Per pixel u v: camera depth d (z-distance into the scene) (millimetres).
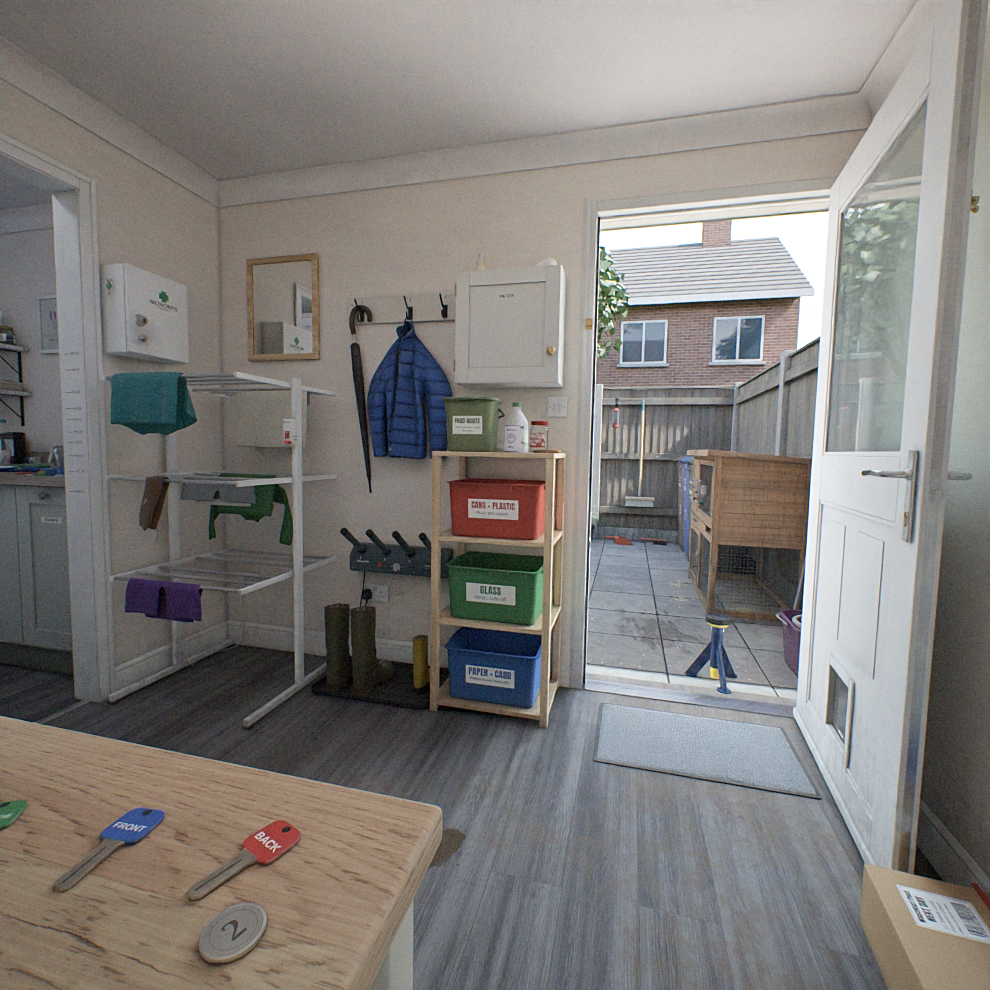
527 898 1198
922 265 1154
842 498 1610
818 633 1826
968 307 1280
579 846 1359
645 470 5987
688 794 1574
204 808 277
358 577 2500
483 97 1842
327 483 2508
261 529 2624
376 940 209
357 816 274
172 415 1848
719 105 1860
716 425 5758
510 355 2071
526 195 2171
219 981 188
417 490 2390
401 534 2426
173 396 1851
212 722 1931
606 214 2123
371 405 2311
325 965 195
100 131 1979
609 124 1980
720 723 1980
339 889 228
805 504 3075
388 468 2420
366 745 1801
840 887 1245
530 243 2180
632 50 1613
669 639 2883
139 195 2153
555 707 2093
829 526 1748
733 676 2408
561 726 1949
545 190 2149
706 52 1616
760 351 12917
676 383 13510
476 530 1988
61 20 1540
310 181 2389
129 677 2174
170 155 2226
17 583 2255
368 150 2184
